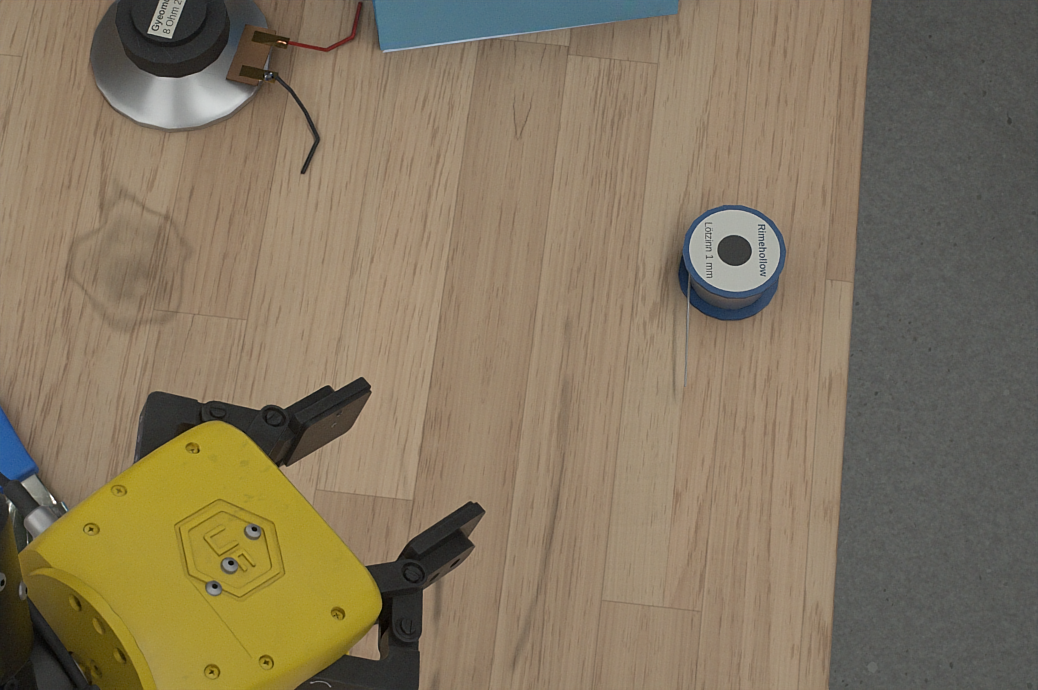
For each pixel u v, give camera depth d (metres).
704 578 0.927
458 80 1.022
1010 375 1.929
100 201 0.998
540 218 0.994
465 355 0.967
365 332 0.972
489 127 1.013
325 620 0.732
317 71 1.024
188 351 0.968
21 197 0.999
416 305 0.977
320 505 0.940
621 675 0.910
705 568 0.928
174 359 0.967
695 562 0.929
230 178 1.002
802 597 0.923
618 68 1.025
